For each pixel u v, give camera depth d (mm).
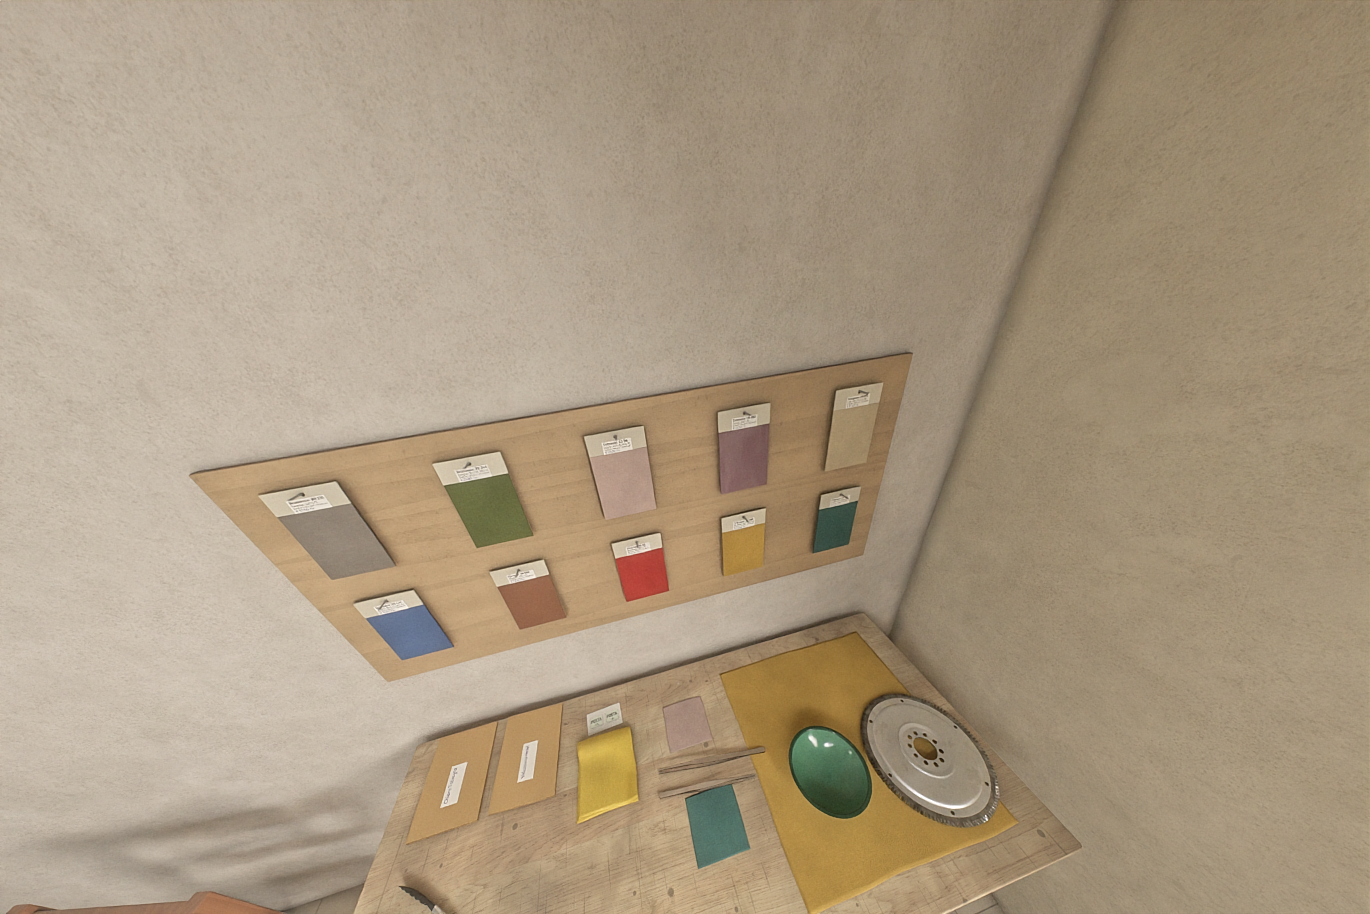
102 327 454
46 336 446
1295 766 531
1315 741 510
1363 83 394
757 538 891
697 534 856
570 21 422
